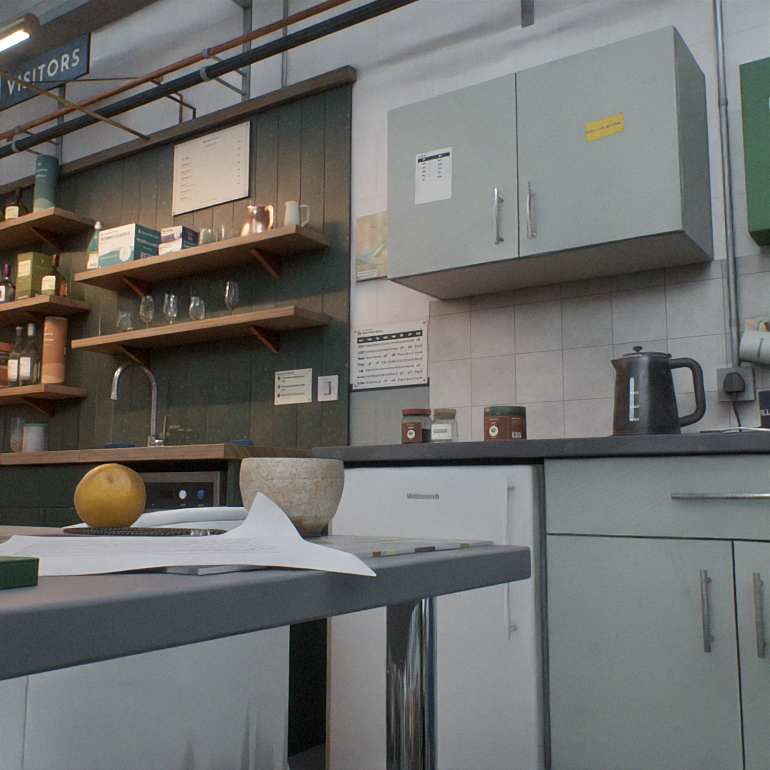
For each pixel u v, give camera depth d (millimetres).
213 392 3228
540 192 2208
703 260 2246
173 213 3448
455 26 2804
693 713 1618
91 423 3621
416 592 513
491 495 1890
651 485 1709
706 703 1607
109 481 850
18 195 3927
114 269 3341
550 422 2452
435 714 617
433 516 1967
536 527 1848
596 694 1725
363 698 2021
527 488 1844
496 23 2716
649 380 1982
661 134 2043
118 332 3585
